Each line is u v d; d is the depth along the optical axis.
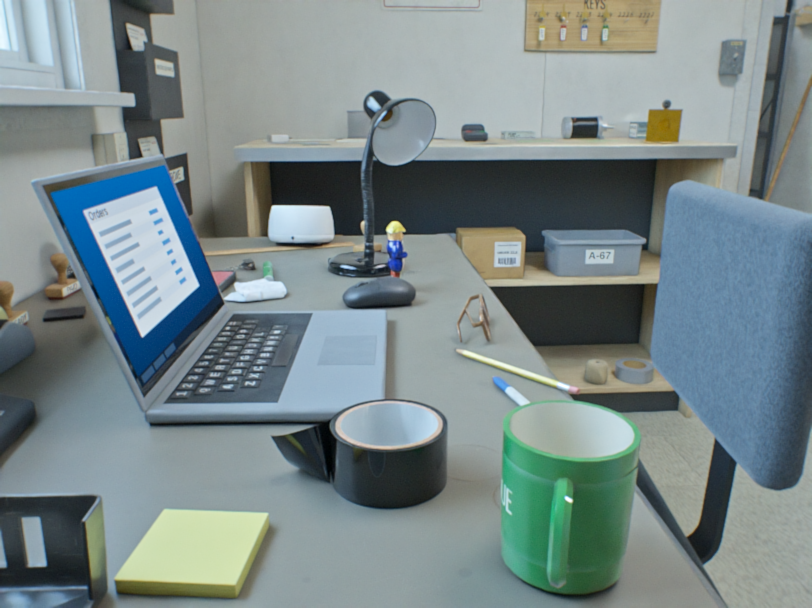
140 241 0.734
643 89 2.483
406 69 2.403
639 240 2.176
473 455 0.584
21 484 0.540
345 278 1.192
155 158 0.856
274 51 2.354
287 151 1.964
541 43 2.398
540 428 0.463
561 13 2.356
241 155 1.958
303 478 0.548
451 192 2.505
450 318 0.965
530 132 2.371
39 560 0.449
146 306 0.699
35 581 0.418
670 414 2.374
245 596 0.416
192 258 0.871
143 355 0.659
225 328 0.866
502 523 0.439
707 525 0.997
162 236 0.797
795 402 0.719
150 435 0.621
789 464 0.739
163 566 0.427
